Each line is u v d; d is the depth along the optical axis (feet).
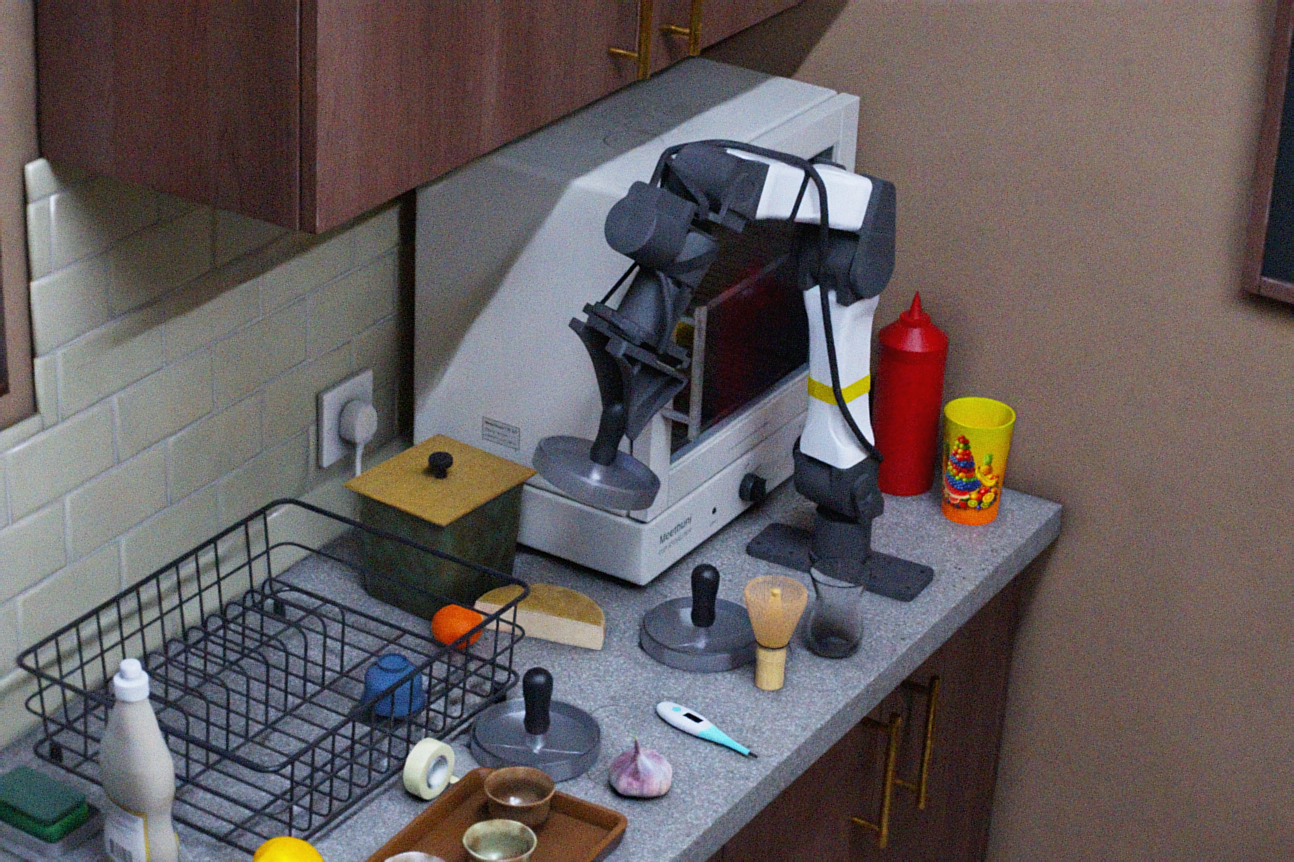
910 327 10.314
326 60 7.436
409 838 8.302
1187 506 10.278
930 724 9.948
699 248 8.644
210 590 9.437
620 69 8.788
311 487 9.808
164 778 7.881
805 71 10.483
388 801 8.562
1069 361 10.329
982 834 11.240
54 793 8.290
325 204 7.620
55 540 8.632
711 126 9.786
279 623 9.492
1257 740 10.475
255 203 7.704
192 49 7.625
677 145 8.766
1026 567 10.763
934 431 10.481
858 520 9.822
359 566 9.373
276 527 9.679
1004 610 10.693
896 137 10.377
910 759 10.259
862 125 10.437
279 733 8.874
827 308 9.266
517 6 8.173
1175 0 9.561
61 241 8.267
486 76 8.136
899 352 10.291
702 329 9.284
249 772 8.662
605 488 8.707
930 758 10.020
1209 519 10.247
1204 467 10.180
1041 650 10.865
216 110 7.658
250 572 9.377
